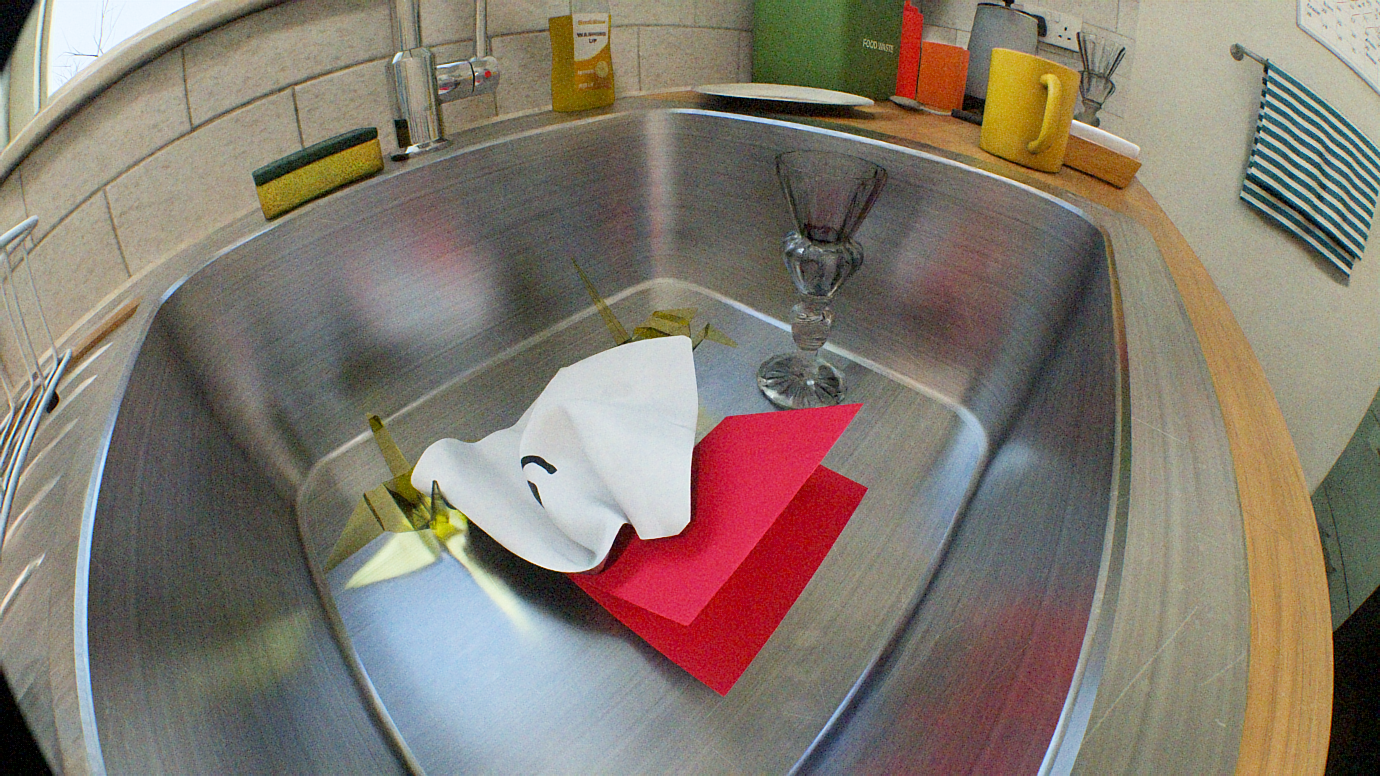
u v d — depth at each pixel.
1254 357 0.108
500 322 0.371
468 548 0.239
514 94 0.418
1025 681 0.057
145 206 0.166
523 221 0.354
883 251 0.336
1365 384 0.357
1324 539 0.414
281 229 0.208
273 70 0.220
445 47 0.336
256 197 0.259
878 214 0.326
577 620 0.212
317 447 0.269
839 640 0.206
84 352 0.103
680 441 0.229
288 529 0.207
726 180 0.402
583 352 0.390
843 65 0.515
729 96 0.393
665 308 0.447
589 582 0.210
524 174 0.337
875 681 0.181
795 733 0.170
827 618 0.216
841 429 0.238
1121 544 0.057
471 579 0.224
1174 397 0.085
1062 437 0.127
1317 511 0.503
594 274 0.431
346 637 0.181
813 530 0.259
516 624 0.207
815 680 0.191
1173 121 0.636
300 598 0.165
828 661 0.198
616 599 0.223
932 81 0.665
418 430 0.310
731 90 0.488
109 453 0.059
